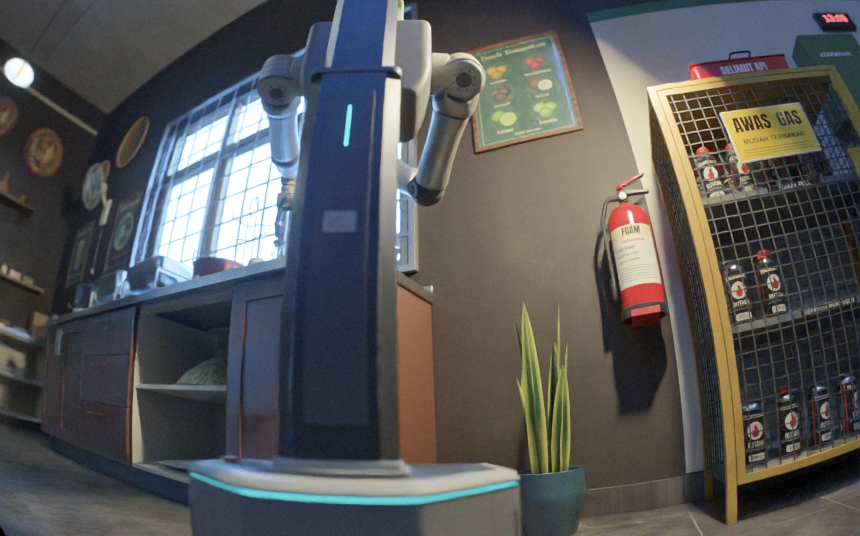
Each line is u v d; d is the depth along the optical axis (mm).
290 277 625
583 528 1140
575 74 1892
